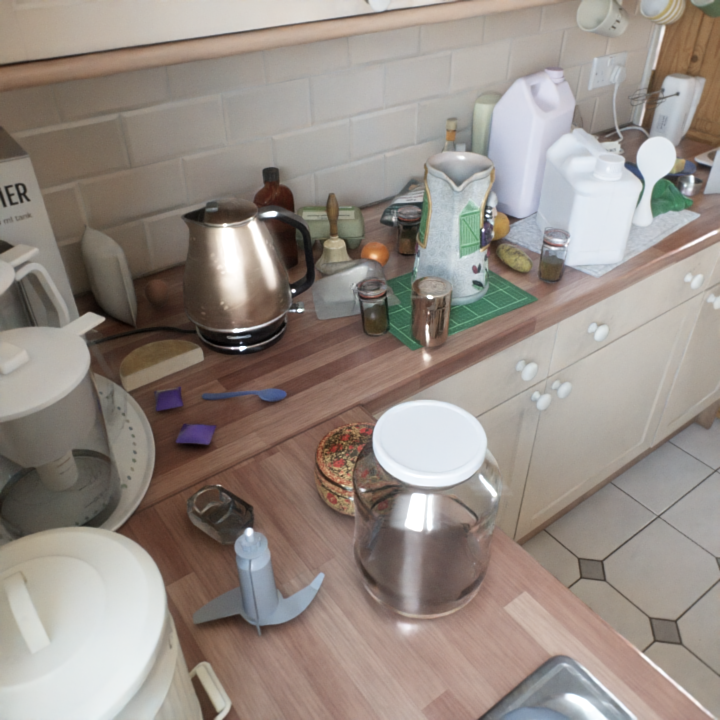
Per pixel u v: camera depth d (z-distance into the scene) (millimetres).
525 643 708
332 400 1034
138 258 1330
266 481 899
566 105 1479
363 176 1573
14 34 763
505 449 1454
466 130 1705
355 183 1569
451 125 1582
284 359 1122
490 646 706
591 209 1281
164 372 1081
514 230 1502
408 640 712
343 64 1395
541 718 600
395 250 1437
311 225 1398
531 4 1198
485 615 735
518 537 1731
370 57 1426
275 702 661
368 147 1541
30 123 1097
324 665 691
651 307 1537
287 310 1125
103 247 1153
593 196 1264
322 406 1023
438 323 1109
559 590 760
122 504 861
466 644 708
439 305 1086
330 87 1403
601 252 1339
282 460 931
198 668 662
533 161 1462
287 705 658
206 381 1076
